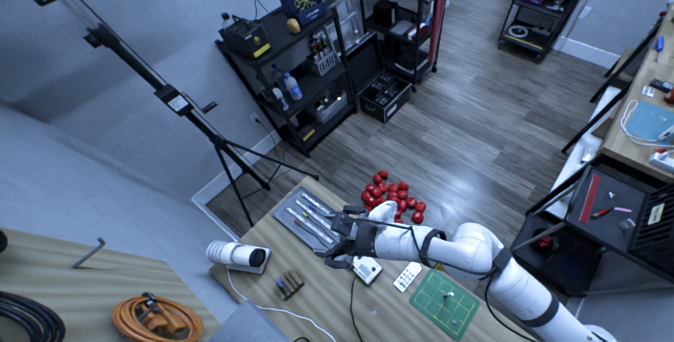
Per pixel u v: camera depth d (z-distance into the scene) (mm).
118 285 549
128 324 429
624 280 1364
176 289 697
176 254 936
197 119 1298
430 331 859
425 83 2697
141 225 939
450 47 2961
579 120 2404
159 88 1090
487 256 331
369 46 2273
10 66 1017
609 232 1079
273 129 2265
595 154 1909
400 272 950
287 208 1077
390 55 2590
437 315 877
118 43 926
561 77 2678
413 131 2402
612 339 387
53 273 457
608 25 2471
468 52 2910
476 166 2203
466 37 3039
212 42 1527
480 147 2294
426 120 2460
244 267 946
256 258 868
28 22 995
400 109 2536
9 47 992
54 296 419
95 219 751
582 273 1589
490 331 854
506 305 370
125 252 713
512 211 2002
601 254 1640
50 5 1014
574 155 1984
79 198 790
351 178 2184
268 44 1460
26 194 626
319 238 1017
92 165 1115
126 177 1310
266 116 2091
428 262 382
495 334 849
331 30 1950
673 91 1255
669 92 1277
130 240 789
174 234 1095
